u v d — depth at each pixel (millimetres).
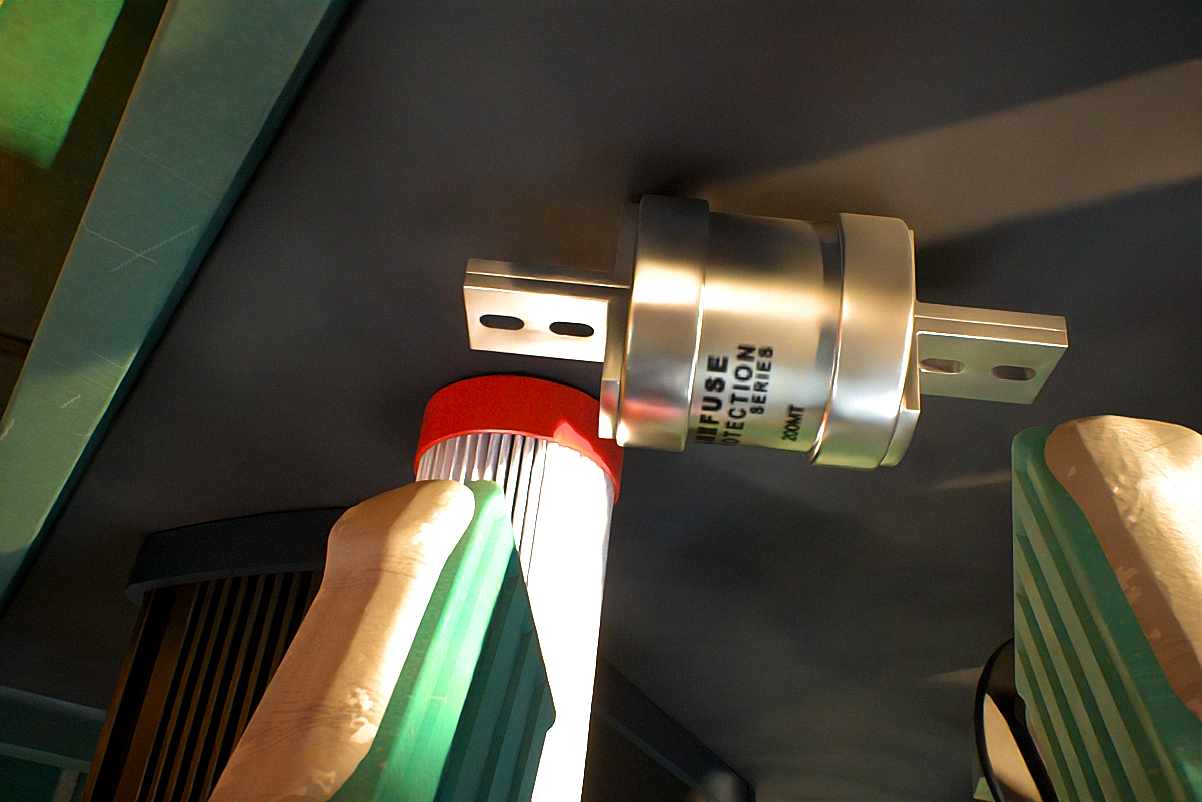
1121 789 70
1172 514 78
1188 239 142
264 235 159
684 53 126
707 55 126
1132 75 123
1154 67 121
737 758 340
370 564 88
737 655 272
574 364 178
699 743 330
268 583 228
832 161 137
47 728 359
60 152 464
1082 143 131
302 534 225
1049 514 83
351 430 202
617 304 135
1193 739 62
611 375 131
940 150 134
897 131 132
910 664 266
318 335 178
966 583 228
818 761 335
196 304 175
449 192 148
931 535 213
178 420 205
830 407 129
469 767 82
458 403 181
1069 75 123
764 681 285
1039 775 221
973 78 125
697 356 128
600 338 142
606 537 182
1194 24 117
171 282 145
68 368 164
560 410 179
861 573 229
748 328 128
